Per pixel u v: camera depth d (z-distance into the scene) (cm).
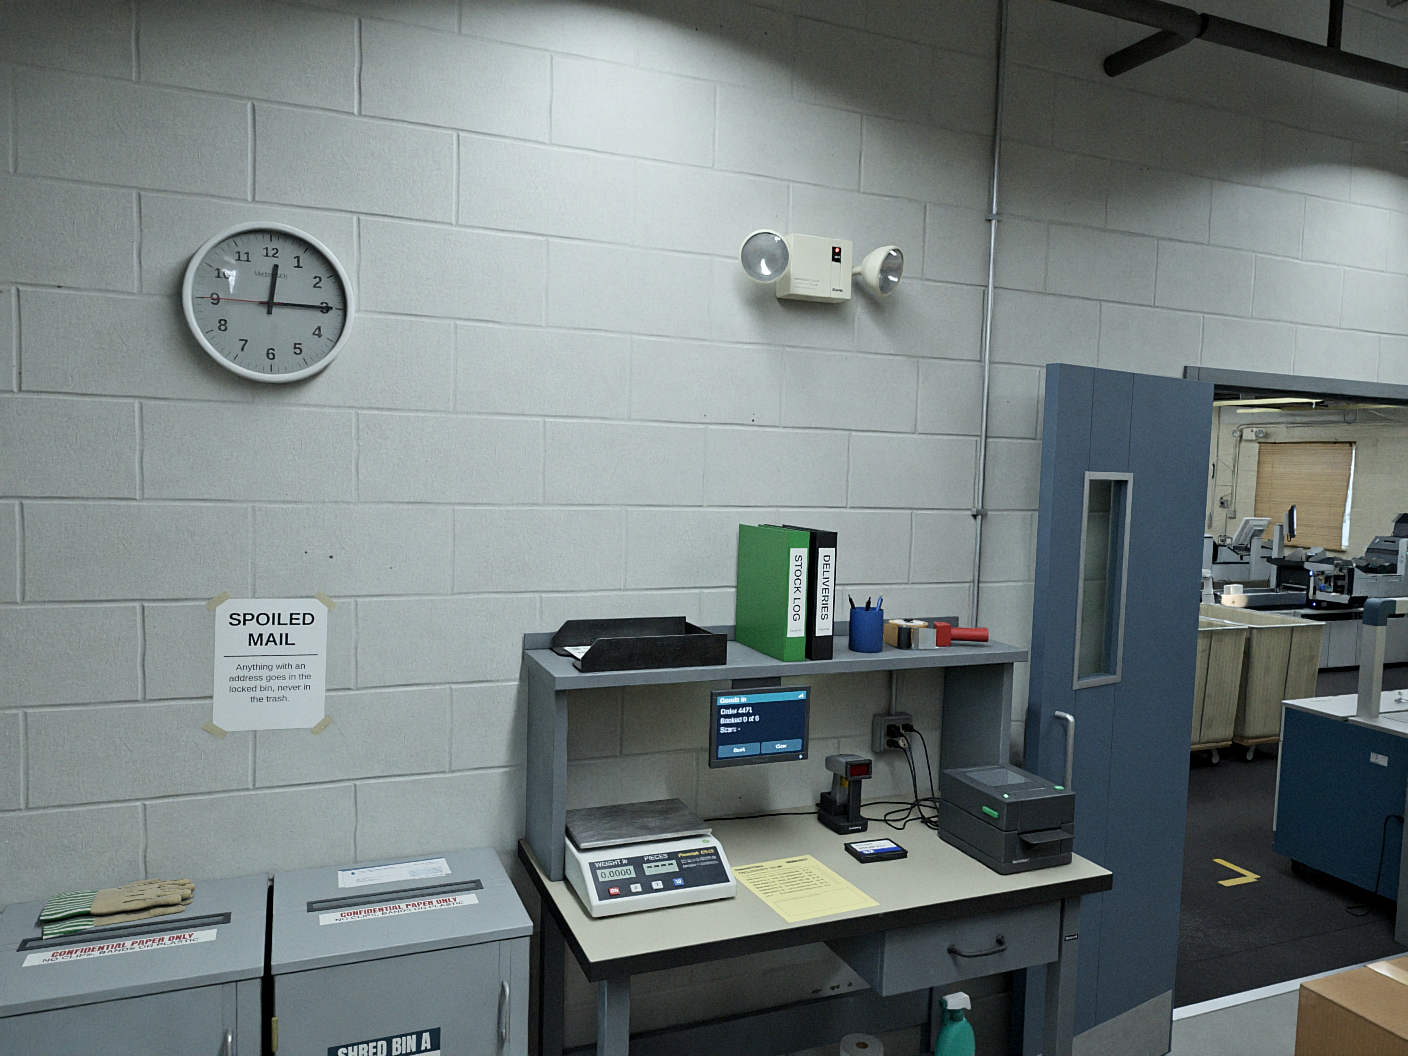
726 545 249.8
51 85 189.0
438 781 226.8
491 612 228.5
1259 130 308.2
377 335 214.6
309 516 212.1
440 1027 189.2
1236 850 488.9
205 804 208.7
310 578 213.2
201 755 207.7
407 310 216.6
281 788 214.1
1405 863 393.8
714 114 240.0
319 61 206.2
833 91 251.6
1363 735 424.4
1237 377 311.0
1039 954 222.7
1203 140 299.8
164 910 193.6
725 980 259.1
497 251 222.9
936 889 213.7
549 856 212.2
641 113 233.1
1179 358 302.8
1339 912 422.3
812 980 269.4
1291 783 454.8
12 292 189.1
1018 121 273.8
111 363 196.2
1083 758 276.3
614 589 239.5
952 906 208.6
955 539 276.3
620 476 237.9
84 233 192.8
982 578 280.8
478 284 221.9
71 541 195.8
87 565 197.2
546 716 214.9
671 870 204.1
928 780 279.0
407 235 215.4
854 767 242.4
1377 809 418.9
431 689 224.7
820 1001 261.2
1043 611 263.0
